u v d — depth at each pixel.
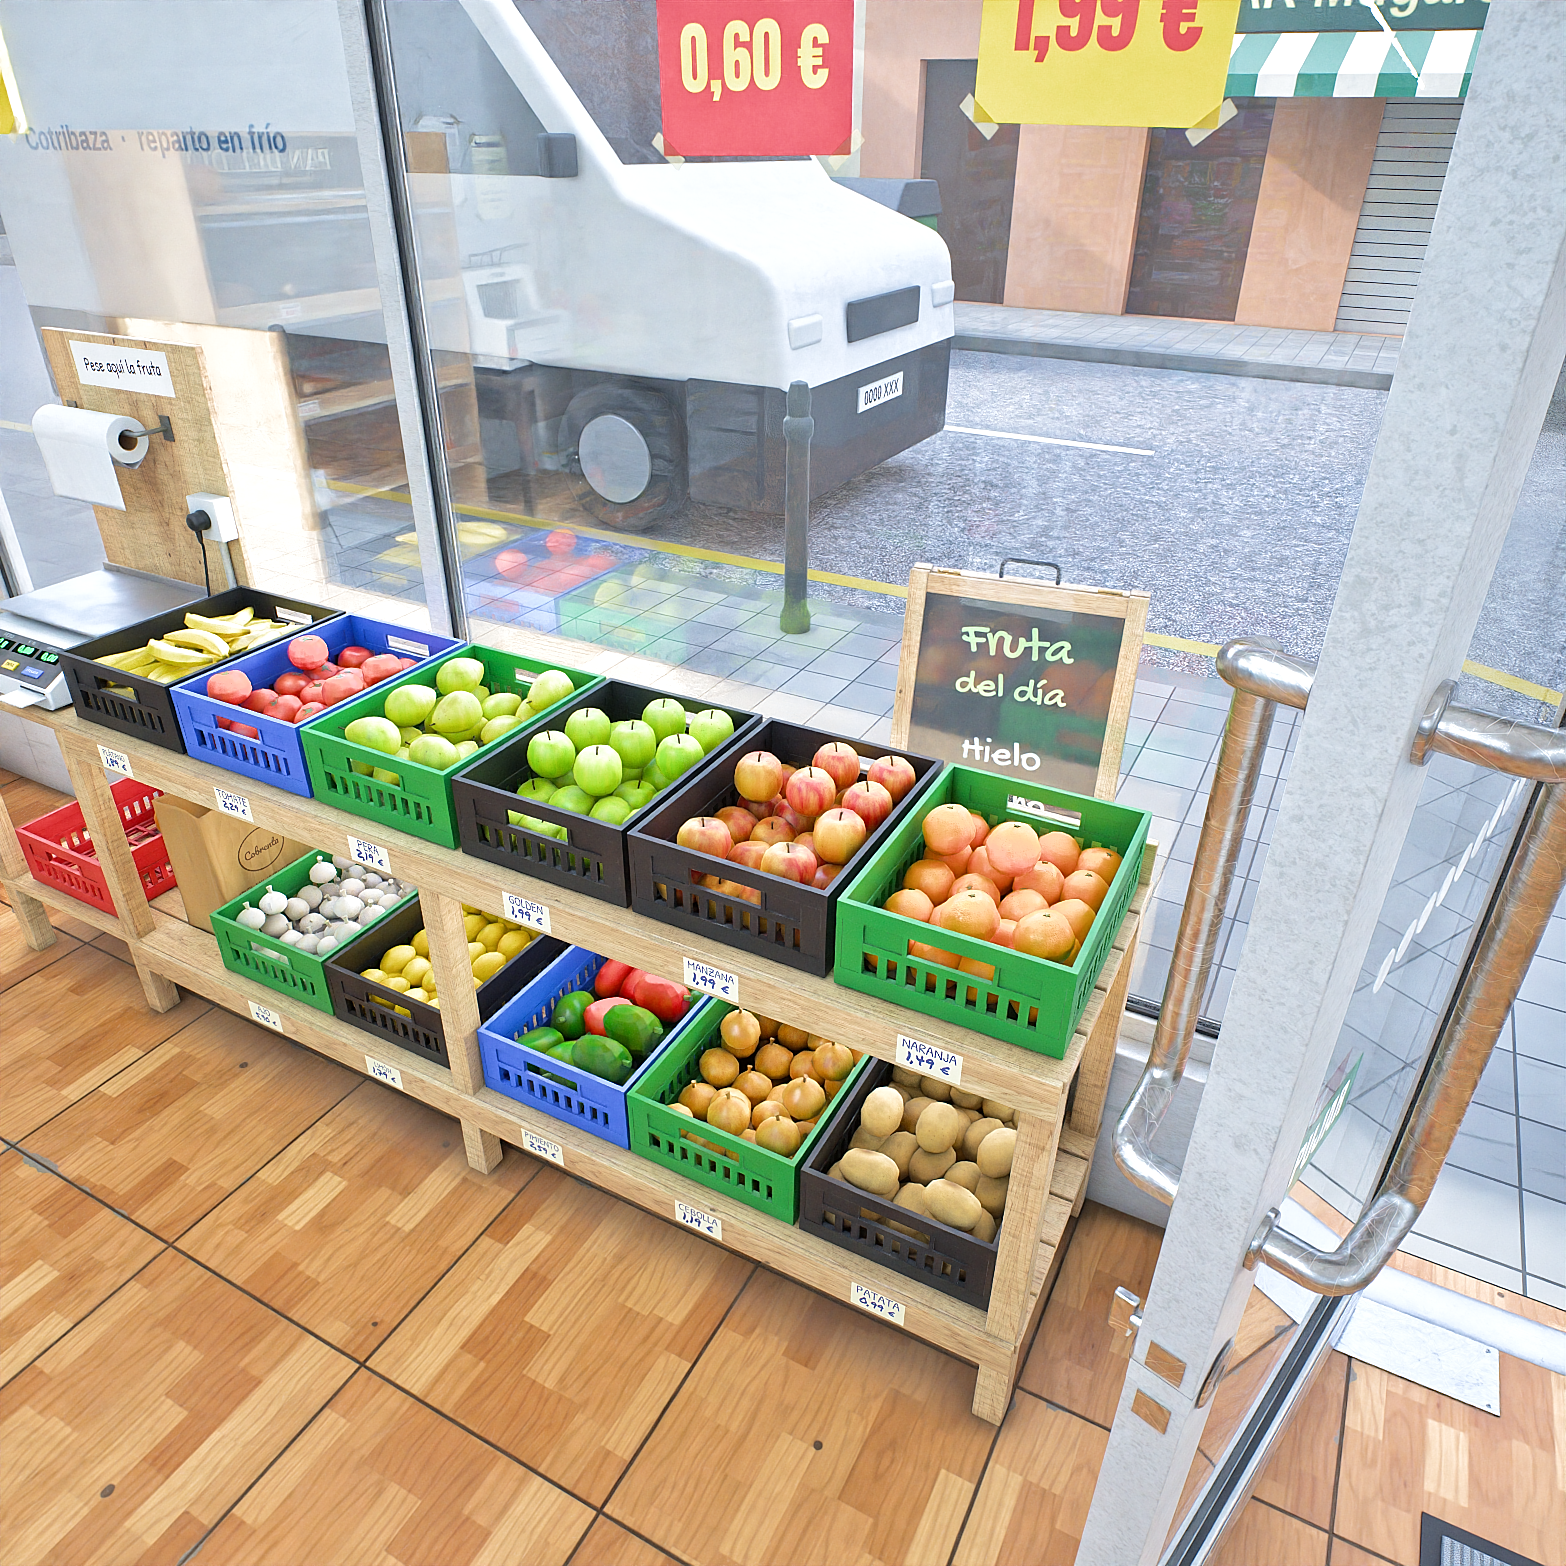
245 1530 1.523
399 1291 1.845
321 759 1.778
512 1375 1.722
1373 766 0.511
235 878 2.288
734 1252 1.920
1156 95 1.303
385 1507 1.552
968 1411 1.680
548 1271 1.881
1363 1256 0.669
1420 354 0.440
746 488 4.942
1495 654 0.711
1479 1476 1.601
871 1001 1.429
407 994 2.057
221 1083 2.244
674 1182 1.797
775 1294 1.848
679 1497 1.569
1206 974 0.740
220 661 1.992
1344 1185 1.177
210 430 2.199
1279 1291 1.074
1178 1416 0.756
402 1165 2.071
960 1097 1.855
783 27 1.463
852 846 1.525
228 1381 1.707
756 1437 1.643
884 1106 1.747
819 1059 1.868
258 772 1.877
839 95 1.467
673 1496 1.570
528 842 1.649
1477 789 0.868
